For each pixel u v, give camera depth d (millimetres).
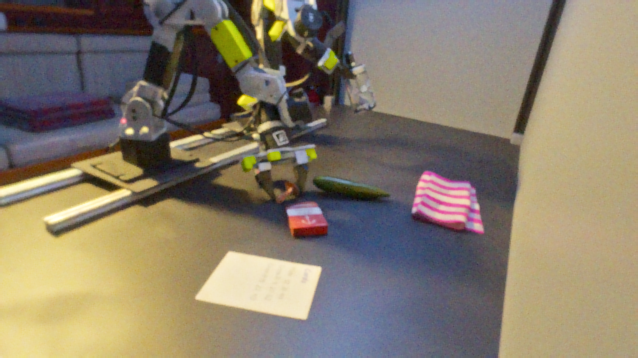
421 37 1479
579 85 440
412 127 1452
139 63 2514
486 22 1359
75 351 394
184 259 554
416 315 495
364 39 1589
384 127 1407
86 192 712
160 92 713
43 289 471
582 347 189
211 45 2511
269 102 729
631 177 190
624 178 200
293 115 756
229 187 795
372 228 695
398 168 1009
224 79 2549
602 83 321
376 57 1589
